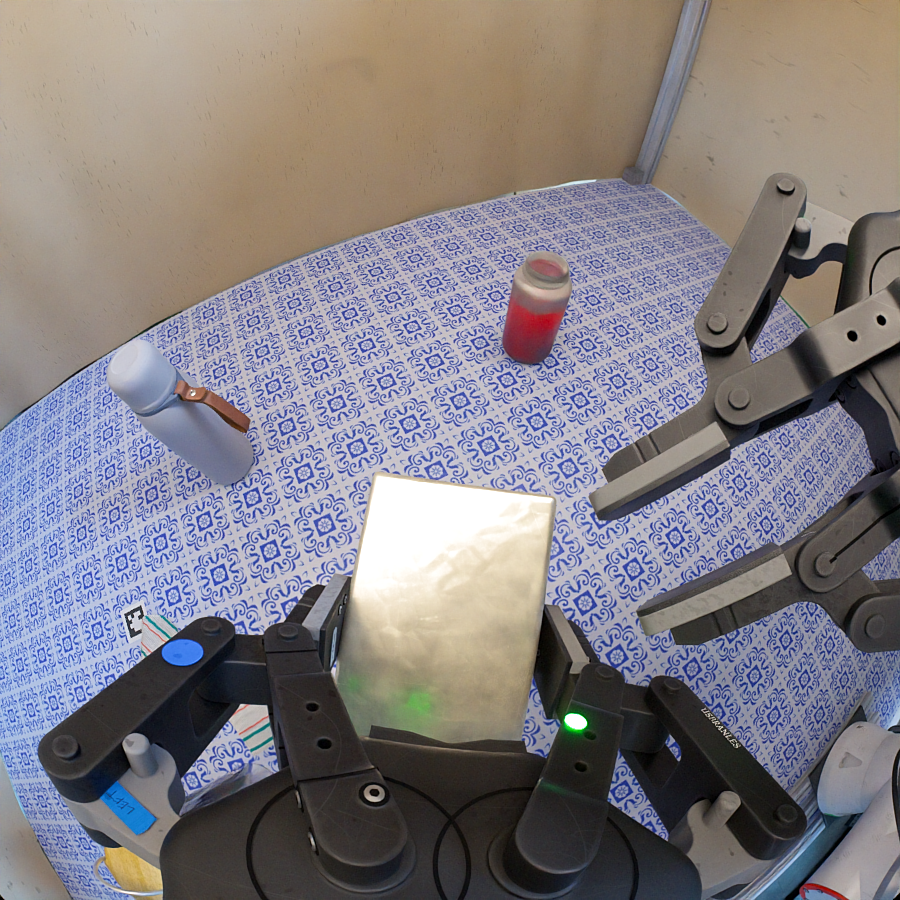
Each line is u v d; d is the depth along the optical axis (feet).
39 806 0.706
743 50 1.291
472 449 1.603
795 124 1.357
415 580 0.385
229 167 1.467
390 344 1.832
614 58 1.683
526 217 2.324
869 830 0.369
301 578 1.368
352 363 1.782
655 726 0.255
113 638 1.199
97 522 1.412
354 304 1.948
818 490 1.526
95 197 1.161
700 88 1.767
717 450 0.252
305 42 1.111
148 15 0.637
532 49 1.527
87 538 1.375
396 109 1.606
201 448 1.225
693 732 0.212
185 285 1.848
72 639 1.166
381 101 1.529
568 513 1.491
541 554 0.382
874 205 1.186
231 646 0.258
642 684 1.203
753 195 1.958
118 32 0.618
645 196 2.575
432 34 1.301
